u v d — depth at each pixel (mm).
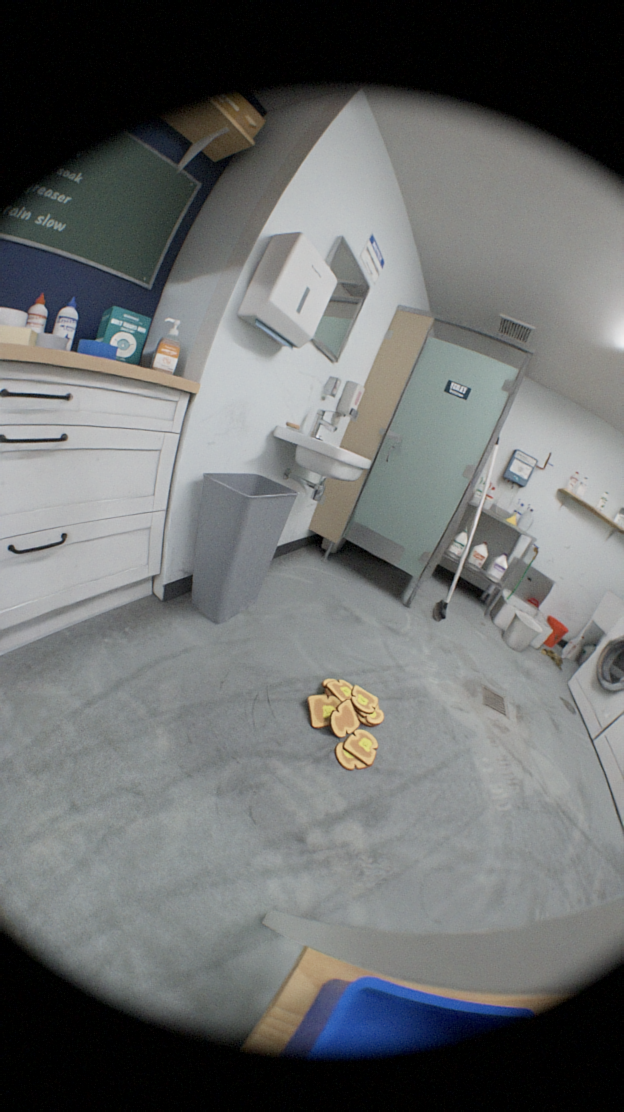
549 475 2241
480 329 1204
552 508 2311
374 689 1132
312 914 352
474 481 1529
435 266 1182
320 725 866
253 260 543
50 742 432
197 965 182
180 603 1129
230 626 1143
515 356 1819
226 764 640
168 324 711
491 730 1104
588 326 948
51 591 602
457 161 356
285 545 1904
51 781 360
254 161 360
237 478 1083
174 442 781
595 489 2043
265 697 903
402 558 1848
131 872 300
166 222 459
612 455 1860
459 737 1016
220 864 402
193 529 1058
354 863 493
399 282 1195
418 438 1591
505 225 612
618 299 610
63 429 448
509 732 1120
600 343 1005
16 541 448
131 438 638
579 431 1967
